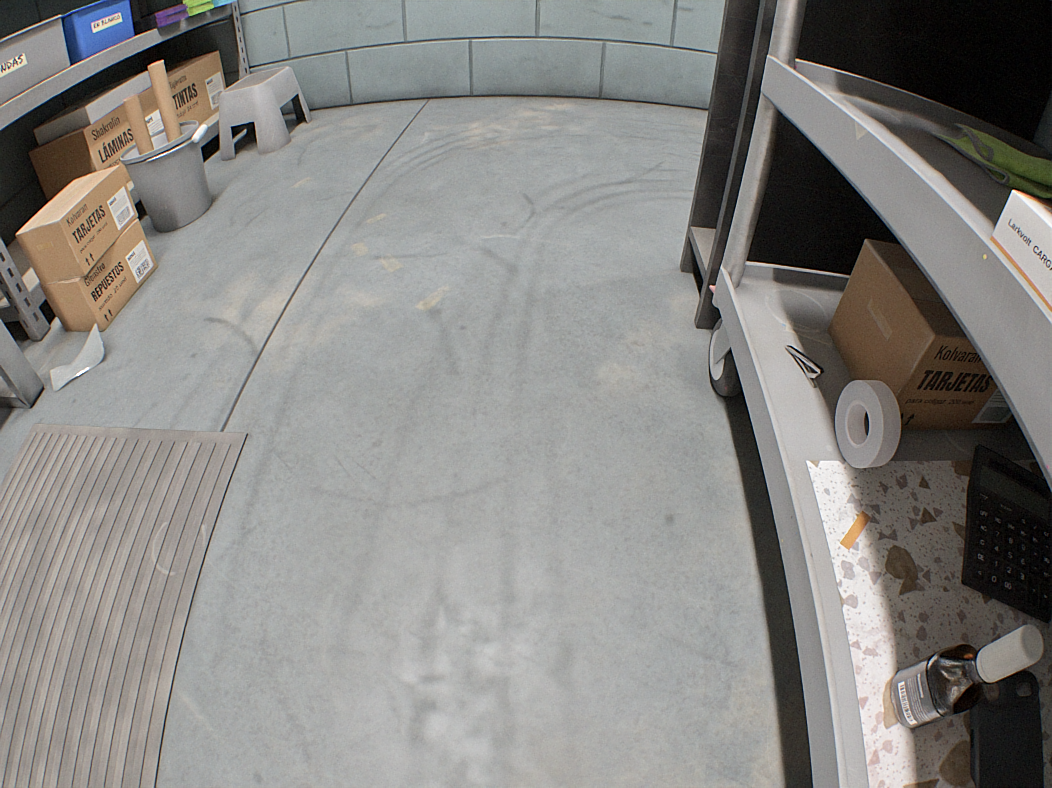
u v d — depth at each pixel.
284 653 0.432
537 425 0.626
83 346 0.707
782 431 0.435
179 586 0.457
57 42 0.571
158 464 0.555
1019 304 0.148
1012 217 0.188
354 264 0.837
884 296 0.415
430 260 0.843
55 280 0.641
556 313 0.759
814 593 0.316
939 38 0.387
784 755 0.384
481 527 0.537
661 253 0.876
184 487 0.539
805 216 0.598
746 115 0.507
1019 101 0.414
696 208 0.751
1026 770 0.217
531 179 1.051
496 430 0.619
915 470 0.408
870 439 0.377
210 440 0.587
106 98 0.797
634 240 0.900
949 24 0.371
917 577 0.341
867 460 0.381
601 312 0.764
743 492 0.572
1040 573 0.321
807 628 0.316
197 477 0.548
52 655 0.371
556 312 0.761
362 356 0.693
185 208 0.942
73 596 0.423
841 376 0.483
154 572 0.463
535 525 0.541
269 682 0.411
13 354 0.553
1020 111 0.423
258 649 0.431
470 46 1.348
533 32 1.313
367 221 0.933
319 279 0.810
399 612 0.472
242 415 0.619
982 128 0.389
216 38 1.209
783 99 0.356
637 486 0.575
